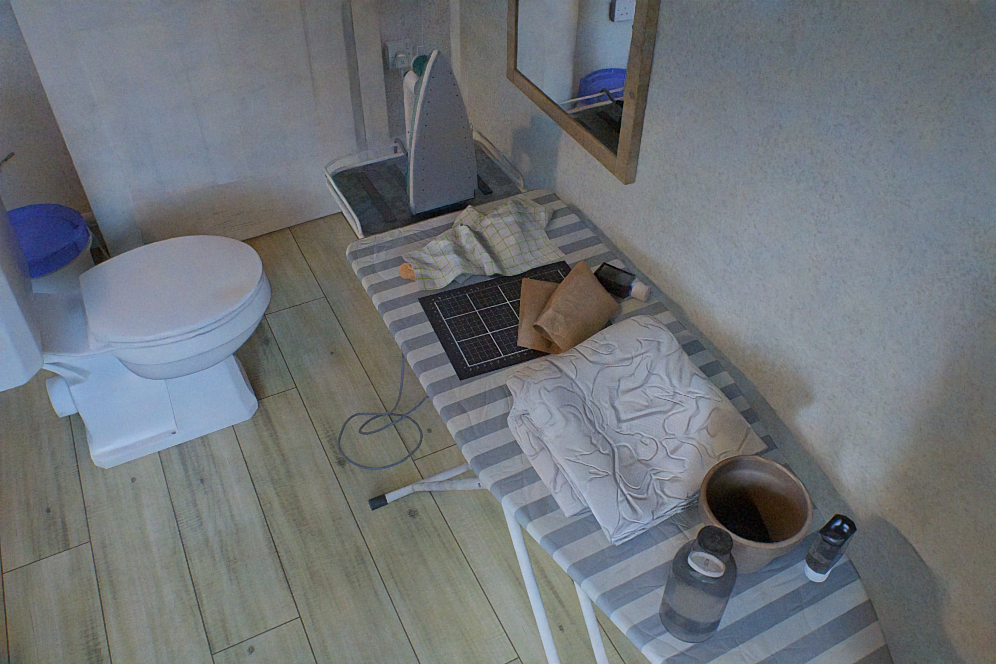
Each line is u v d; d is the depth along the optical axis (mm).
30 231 2381
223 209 2632
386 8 2683
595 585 876
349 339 2411
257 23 2326
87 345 1833
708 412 994
